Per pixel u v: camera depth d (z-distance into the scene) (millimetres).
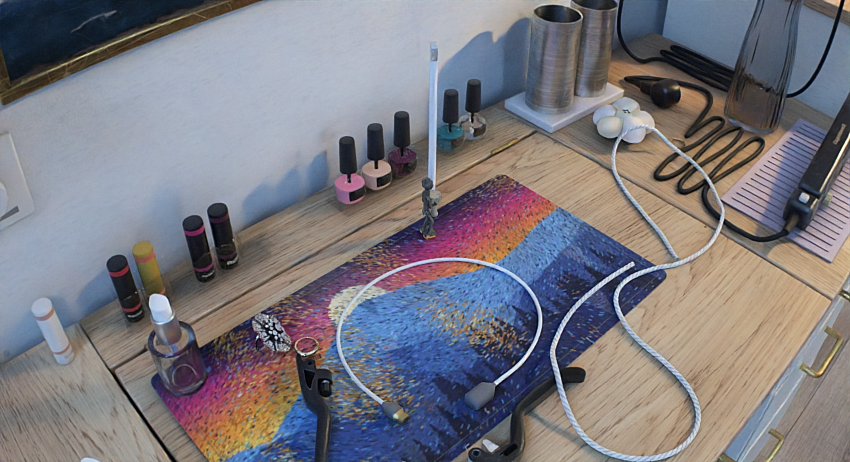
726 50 1066
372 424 547
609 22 855
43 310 536
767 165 830
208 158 663
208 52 605
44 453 504
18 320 580
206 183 676
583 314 640
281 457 520
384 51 759
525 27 910
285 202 765
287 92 694
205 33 592
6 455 497
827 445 1384
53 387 556
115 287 588
